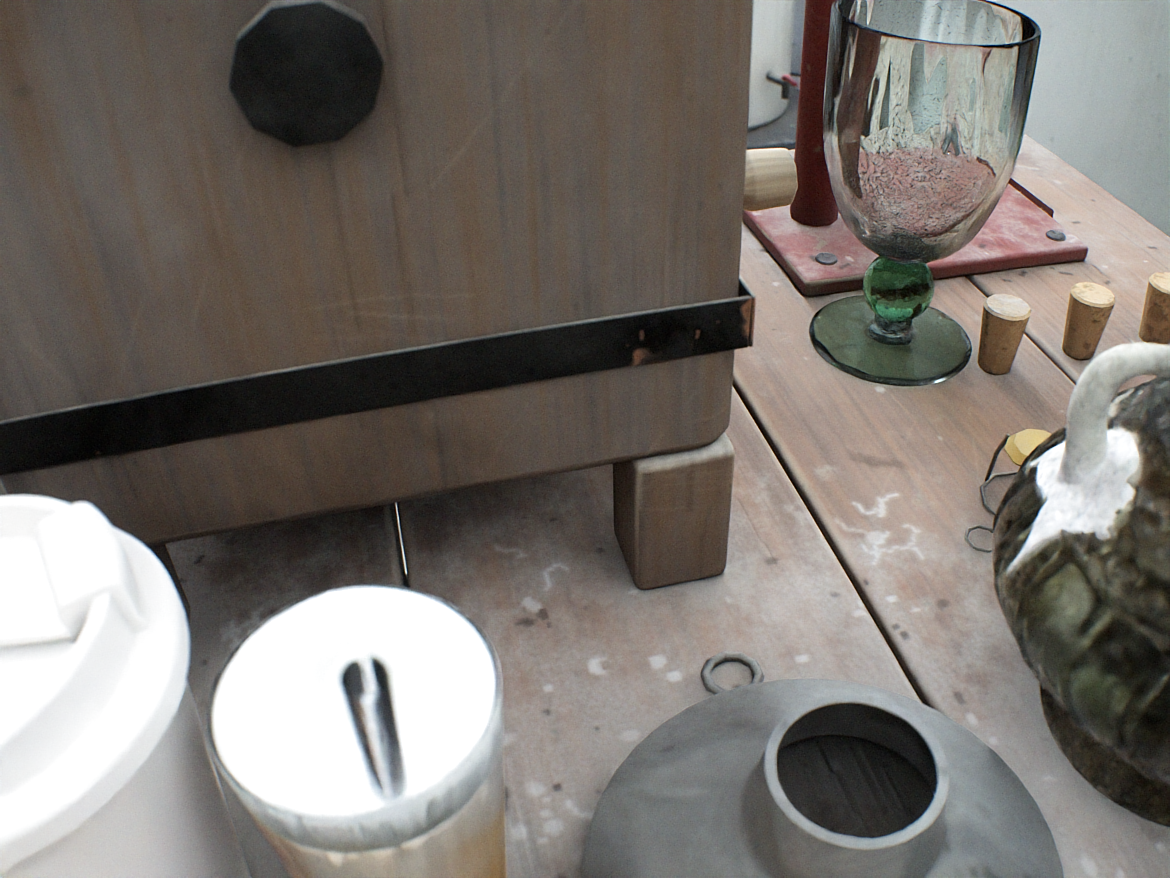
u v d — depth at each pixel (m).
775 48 1.748
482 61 0.241
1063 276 0.545
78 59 0.214
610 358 0.302
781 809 0.232
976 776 0.276
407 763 0.188
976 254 0.544
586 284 0.286
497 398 0.303
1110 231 0.589
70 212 0.236
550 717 0.330
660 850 0.263
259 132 0.237
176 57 0.221
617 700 0.334
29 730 0.167
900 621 0.357
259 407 0.282
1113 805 0.293
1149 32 1.646
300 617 0.216
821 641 0.351
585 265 0.283
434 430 0.304
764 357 0.487
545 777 0.312
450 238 0.268
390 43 0.232
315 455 0.299
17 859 0.165
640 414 0.320
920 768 0.260
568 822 0.299
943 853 0.244
